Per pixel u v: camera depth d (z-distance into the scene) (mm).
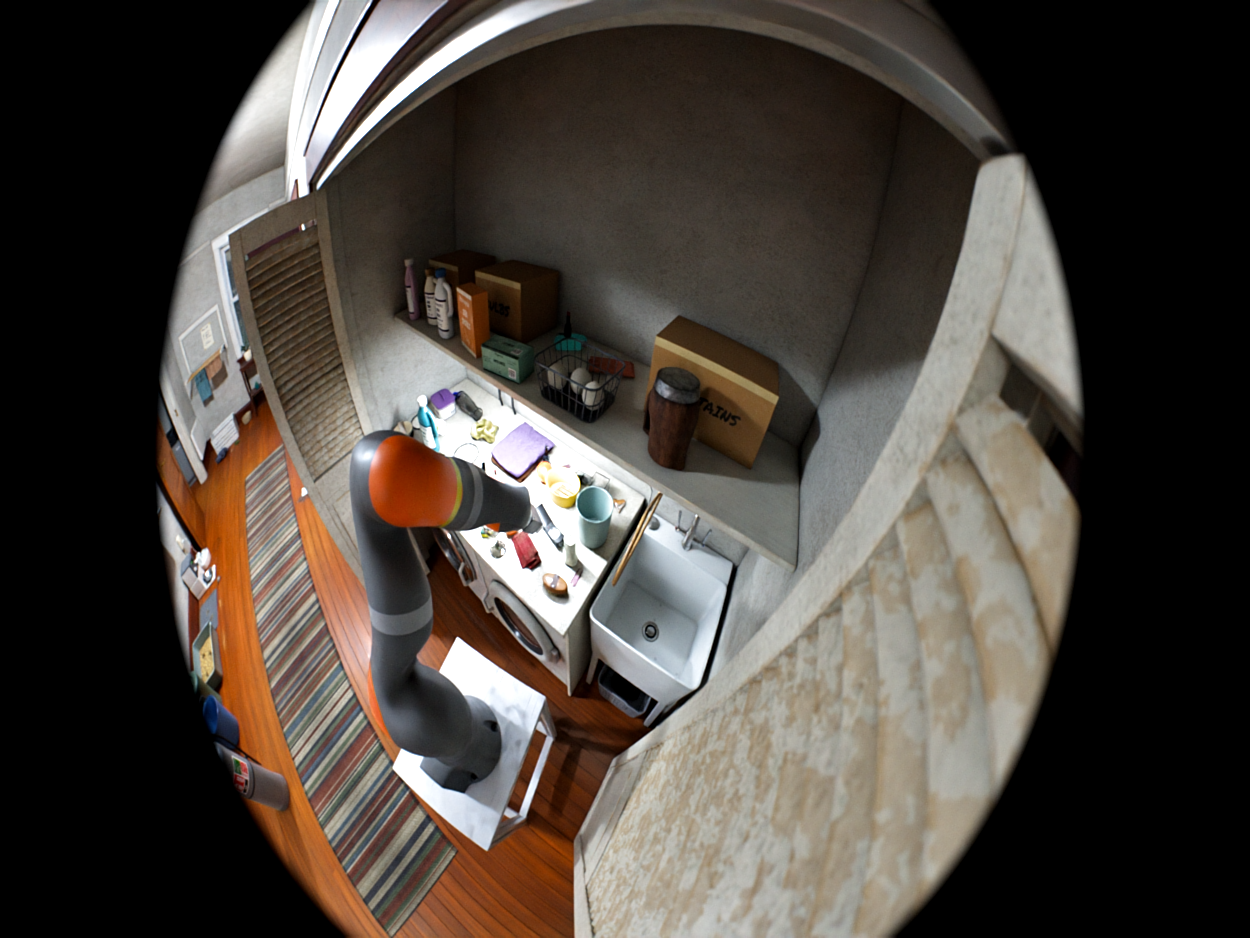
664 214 830
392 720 364
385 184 863
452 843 803
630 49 604
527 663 1592
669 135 703
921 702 69
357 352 1024
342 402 959
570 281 1119
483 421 1518
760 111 546
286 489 1766
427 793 518
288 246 505
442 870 679
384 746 995
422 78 182
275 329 564
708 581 1228
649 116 699
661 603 1427
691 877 152
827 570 200
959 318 87
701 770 272
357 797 720
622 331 1098
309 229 567
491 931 534
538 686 1514
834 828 70
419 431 1424
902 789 51
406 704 388
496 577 1276
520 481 1312
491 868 779
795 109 493
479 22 132
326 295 736
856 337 592
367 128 263
